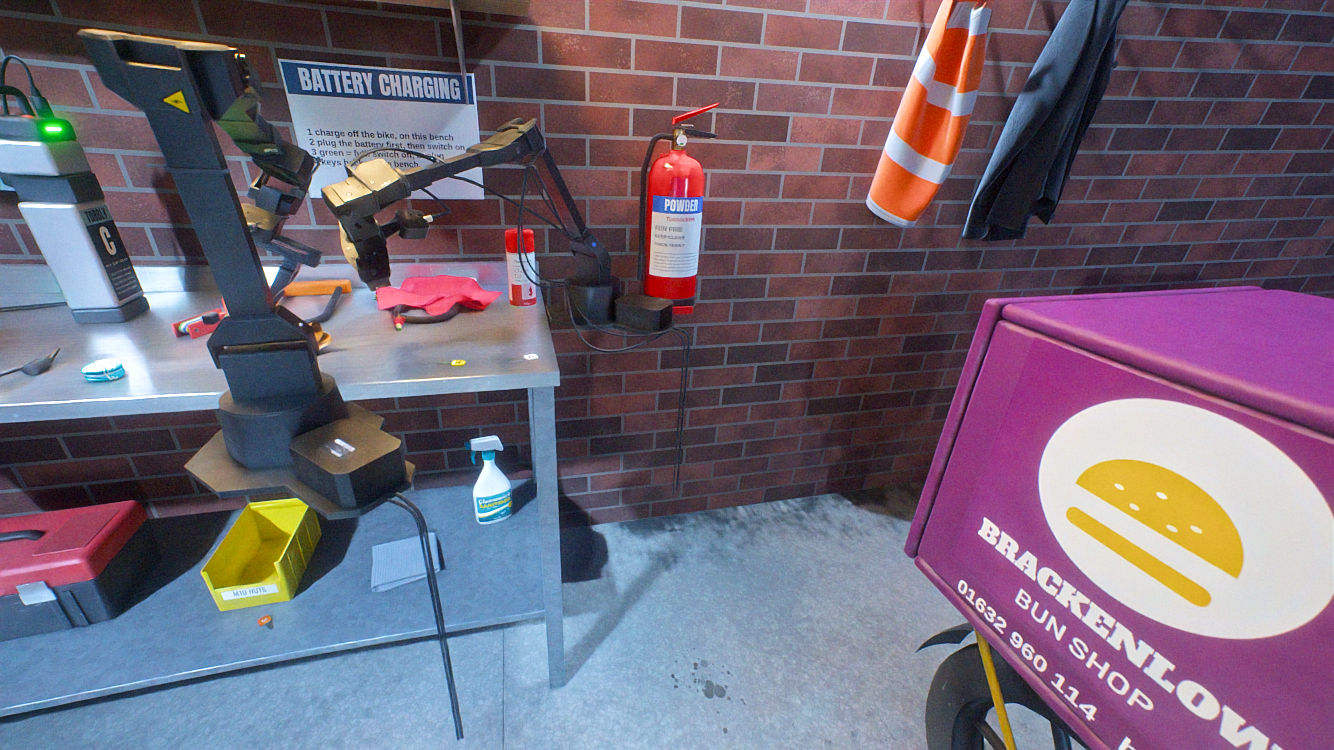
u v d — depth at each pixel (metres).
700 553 1.771
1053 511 0.609
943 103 1.392
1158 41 1.591
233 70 0.500
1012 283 1.853
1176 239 1.939
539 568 1.345
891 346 1.846
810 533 1.879
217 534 1.410
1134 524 0.532
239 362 0.611
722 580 1.666
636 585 1.635
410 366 0.926
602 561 1.721
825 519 1.949
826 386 1.854
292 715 1.244
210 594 1.236
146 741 1.195
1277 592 0.443
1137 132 1.707
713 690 1.333
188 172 0.505
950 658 1.027
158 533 1.409
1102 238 1.860
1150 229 1.892
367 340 1.027
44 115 0.951
